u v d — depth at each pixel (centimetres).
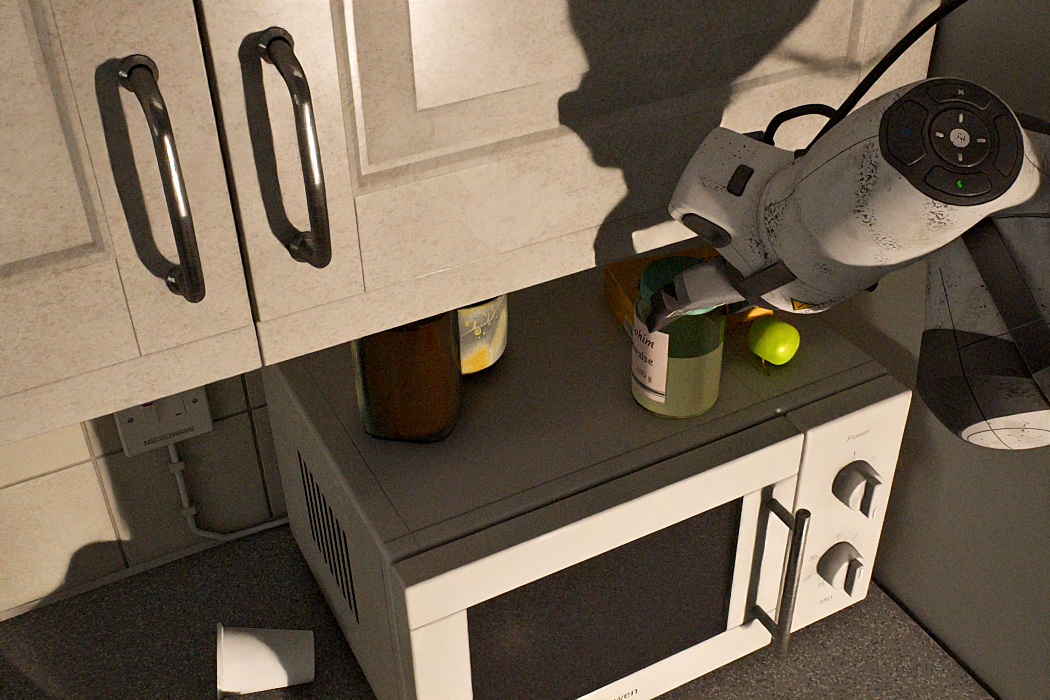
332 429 94.0
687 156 82.2
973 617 104.6
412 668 85.6
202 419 111.9
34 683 107.4
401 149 71.8
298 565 118.9
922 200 57.3
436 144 72.9
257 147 66.5
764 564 100.0
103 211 64.3
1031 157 59.3
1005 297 60.8
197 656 109.7
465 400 96.7
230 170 67.0
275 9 62.8
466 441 92.5
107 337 68.4
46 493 109.1
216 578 117.6
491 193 75.9
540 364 100.5
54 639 111.6
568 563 87.1
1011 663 101.7
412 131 71.3
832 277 67.1
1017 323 60.0
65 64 59.2
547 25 71.4
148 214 65.5
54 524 111.3
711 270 77.3
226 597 115.5
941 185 56.9
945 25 87.5
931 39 87.5
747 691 105.3
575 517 85.7
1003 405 60.5
